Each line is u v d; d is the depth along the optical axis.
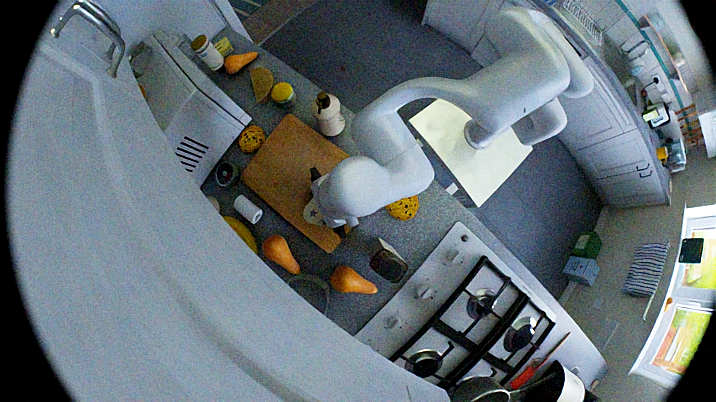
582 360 0.559
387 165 0.311
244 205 0.579
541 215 1.542
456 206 0.629
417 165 0.311
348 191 0.277
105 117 0.098
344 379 0.115
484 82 0.248
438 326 0.575
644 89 0.740
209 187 0.625
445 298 0.596
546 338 0.581
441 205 0.628
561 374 0.479
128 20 0.290
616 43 0.747
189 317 0.080
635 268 0.788
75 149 0.053
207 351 0.071
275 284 0.176
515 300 0.589
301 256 0.610
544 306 0.591
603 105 0.927
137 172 0.111
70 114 0.051
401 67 1.645
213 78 0.665
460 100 0.261
